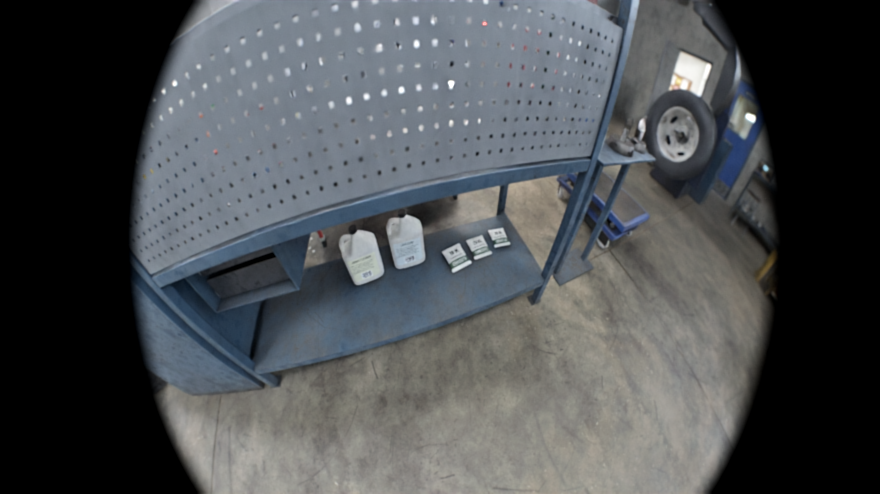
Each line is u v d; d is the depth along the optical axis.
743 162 1.968
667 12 2.557
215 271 0.534
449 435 0.848
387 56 0.341
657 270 1.440
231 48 0.206
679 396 0.802
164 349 0.425
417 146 0.475
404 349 1.108
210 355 0.564
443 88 0.415
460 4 0.321
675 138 1.939
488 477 0.730
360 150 0.430
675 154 1.958
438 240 1.320
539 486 0.687
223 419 0.685
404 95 0.397
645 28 3.249
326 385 0.944
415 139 0.463
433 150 0.495
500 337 1.160
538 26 0.381
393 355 1.083
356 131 0.403
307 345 0.862
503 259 1.230
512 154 0.578
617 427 0.793
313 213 0.467
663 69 2.890
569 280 1.395
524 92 0.475
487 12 0.342
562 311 1.253
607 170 2.556
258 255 0.591
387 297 1.059
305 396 0.889
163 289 0.335
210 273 0.527
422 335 1.164
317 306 0.999
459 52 0.379
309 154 0.676
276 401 0.838
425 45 0.352
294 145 0.363
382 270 1.135
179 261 0.345
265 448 0.675
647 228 1.797
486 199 1.980
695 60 3.561
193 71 0.182
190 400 0.663
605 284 1.373
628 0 0.363
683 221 1.926
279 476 0.615
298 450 0.717
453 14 0.330
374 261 1.055
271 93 0.288
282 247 0.614
